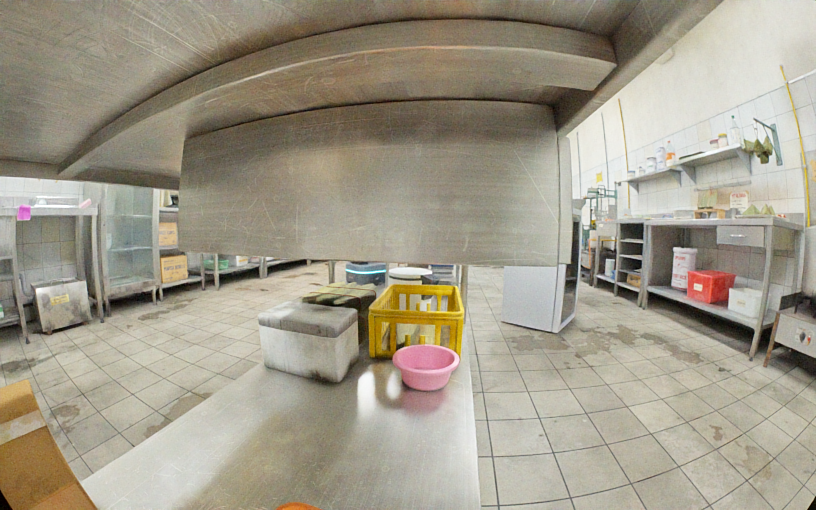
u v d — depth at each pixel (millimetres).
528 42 124
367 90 230
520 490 542
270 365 852
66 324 913
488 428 845
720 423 479
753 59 698
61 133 149
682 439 515
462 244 252
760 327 700
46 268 974
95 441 374
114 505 156
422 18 132
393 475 450
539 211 240
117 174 379
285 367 840
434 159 251
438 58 144
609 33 113
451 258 254
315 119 266
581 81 146
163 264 2073
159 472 296
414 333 1197
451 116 247
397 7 122
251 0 100
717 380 729
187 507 250
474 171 247
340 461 479
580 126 4456
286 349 833
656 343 1314
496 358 1424
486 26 127
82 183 1325
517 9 115
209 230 293
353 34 138
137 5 66
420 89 229
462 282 1419
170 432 425
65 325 903
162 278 2056
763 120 813
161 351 1130
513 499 514
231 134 283
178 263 2280
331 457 489
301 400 699
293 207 274
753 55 680
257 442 491
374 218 262
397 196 258
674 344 1237
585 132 4281
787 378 406
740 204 1224
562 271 1677
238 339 1501
